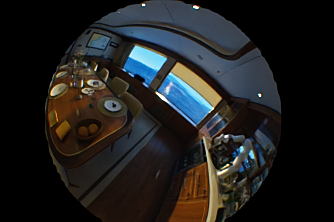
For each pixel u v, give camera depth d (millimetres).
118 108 754
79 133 288
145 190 812
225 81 1183
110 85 1247
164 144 1885
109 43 1633
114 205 390
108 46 1728
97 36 873
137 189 767
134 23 673
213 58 839
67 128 221
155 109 2424
